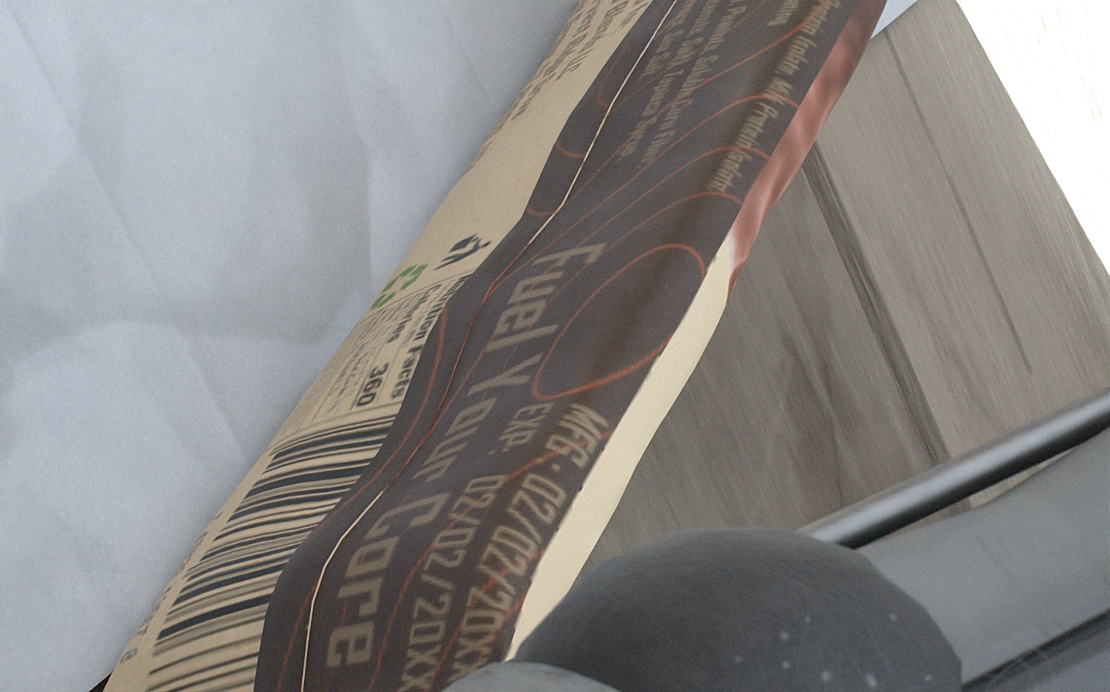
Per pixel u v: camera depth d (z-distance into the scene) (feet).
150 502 0.990
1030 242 1.602
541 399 0.908
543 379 0.920
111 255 1.008
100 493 0.972
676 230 0.971
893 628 0.375
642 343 0.926
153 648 0.928
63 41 1.017
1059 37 1.707
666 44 1.107
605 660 0.371
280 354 1.065
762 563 0.377
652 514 1.236
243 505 0.975
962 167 1.560
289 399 1.062
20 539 0.938
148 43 1.053
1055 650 0.385
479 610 0.830
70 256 0.991
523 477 0.871
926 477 0.421
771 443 1.328
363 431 0.974
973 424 1.491
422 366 0.982
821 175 1.442
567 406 0.898
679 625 0.369
